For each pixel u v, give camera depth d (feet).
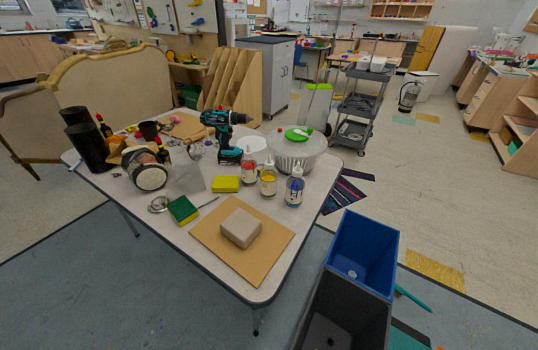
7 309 3.473
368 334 2.740
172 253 4.312
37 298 3.610
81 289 3.736
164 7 8.688
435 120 9.876
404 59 16.869
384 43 16.107
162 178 2.571
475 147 7.936
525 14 11.989
